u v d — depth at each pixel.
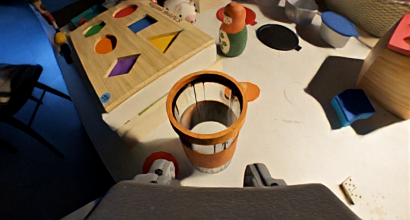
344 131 0.346
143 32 0.356
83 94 0.415
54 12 0.556
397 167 0.296
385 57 0.306
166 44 0.343
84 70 0.328
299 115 0.370
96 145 0.346
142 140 0.352
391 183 0.281
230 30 0.393
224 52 0.449
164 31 0.353
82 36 0.373
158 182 0.085
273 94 0.398
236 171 0.319
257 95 0.388
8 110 0.781
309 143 0.338
